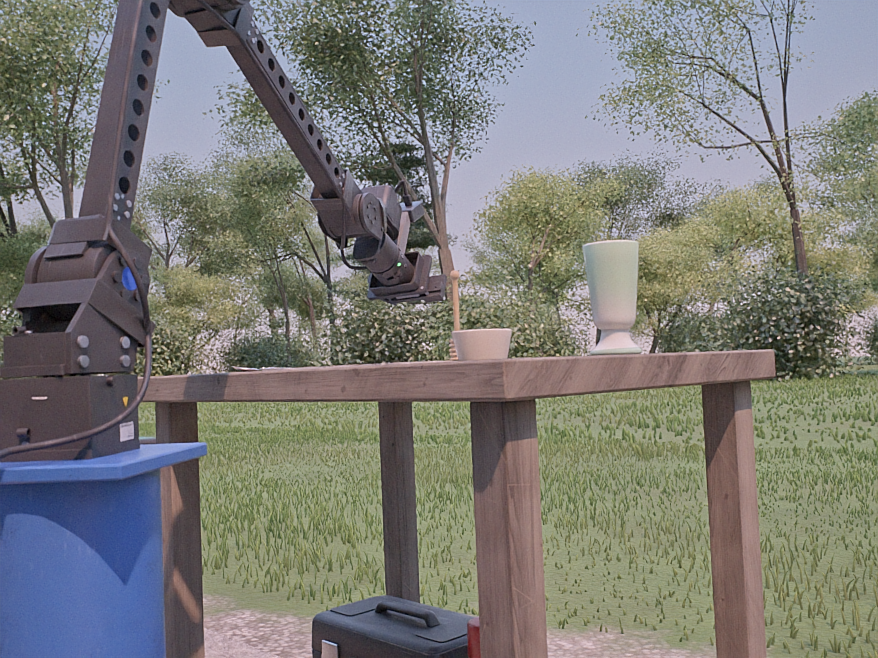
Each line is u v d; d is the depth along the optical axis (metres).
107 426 0.678
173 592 1.317
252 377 1.105
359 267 1.336
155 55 0.833
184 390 1.238
